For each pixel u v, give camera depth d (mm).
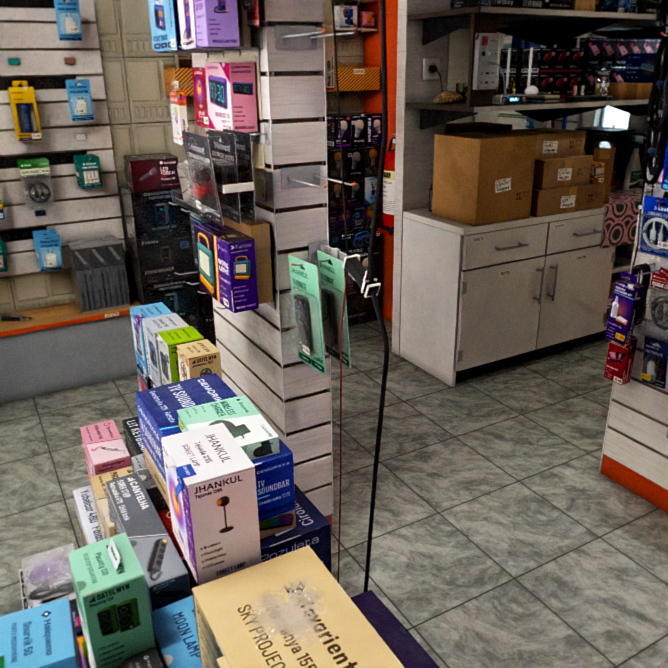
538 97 2671
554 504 2101
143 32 2812
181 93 1746
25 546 1944
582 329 3171
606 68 3106
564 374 2987
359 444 2454
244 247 1524
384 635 890
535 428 2545
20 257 2836
